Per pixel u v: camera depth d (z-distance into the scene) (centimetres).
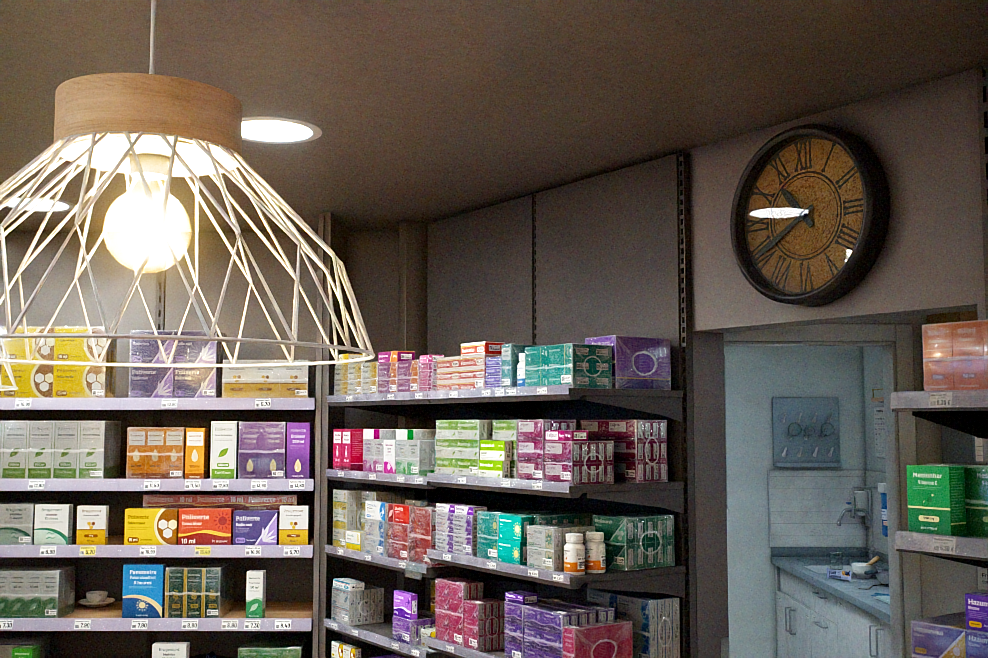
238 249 398.4
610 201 300.9
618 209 298.0
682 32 196.8
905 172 228.5
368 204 351.7
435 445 311.3
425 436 319.9
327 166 299.6
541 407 322.0
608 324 299.1
